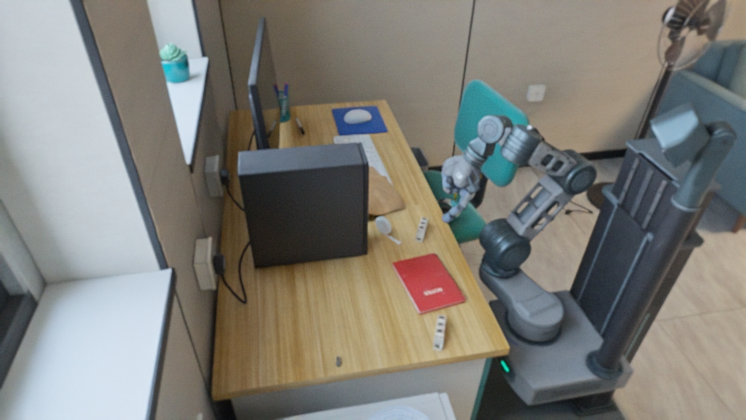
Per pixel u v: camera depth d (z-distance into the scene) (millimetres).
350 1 2308
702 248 2511
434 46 2517
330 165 1153
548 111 2885
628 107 2975
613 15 2597
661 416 1788
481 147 1236
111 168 704
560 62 2706
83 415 628
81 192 718
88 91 634
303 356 1093
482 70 2648
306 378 1050
